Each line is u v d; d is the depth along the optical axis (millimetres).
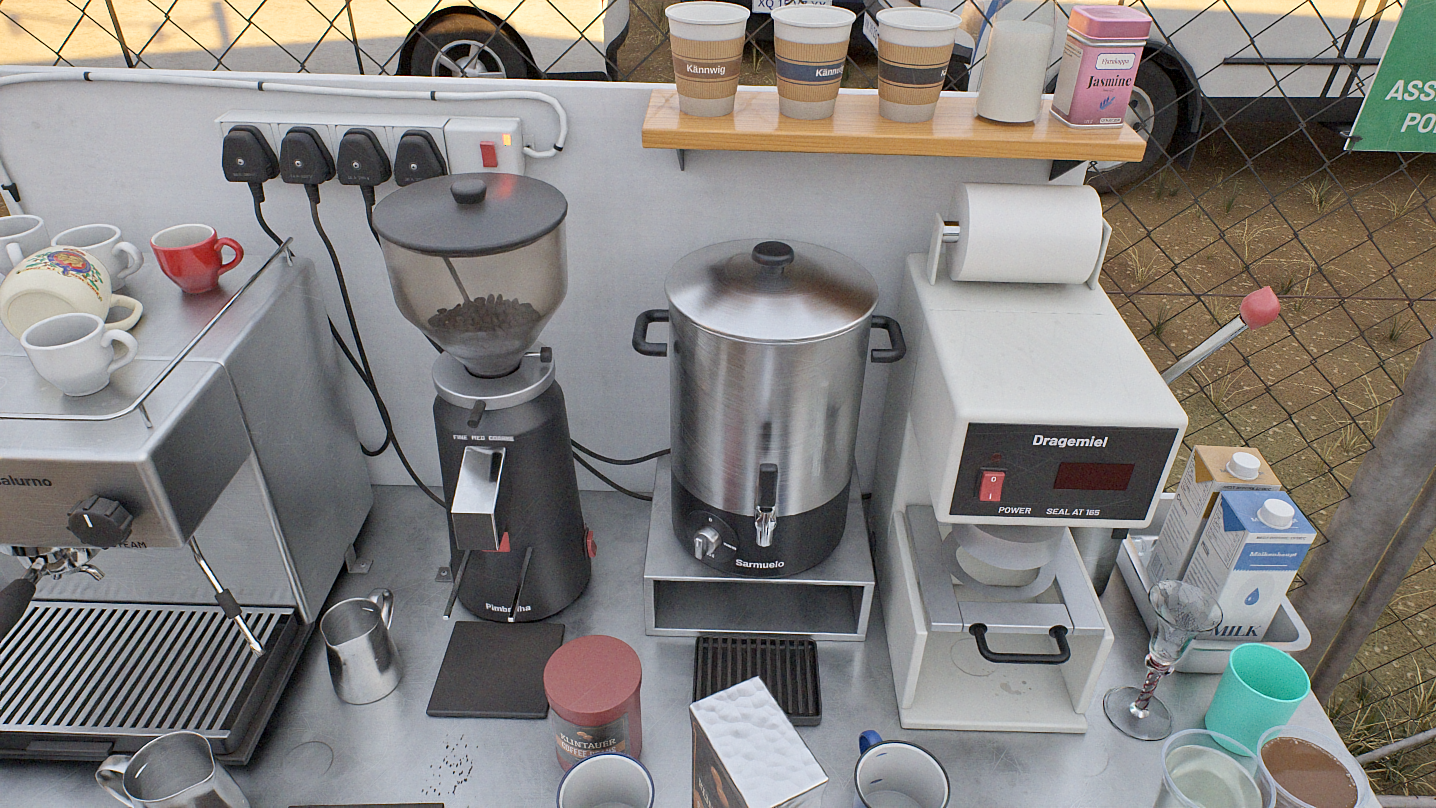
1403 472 1327
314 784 933
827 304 890
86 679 964
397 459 1284
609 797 916
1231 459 1041
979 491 833
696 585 1152
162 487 779
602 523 1258
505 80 999
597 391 1214
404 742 975
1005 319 924
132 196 1068
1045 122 925
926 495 1073
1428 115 1063
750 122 904
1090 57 873
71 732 912
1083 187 936
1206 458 1061
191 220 1084
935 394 881
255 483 948
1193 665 1059
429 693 1026
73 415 746
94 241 975
